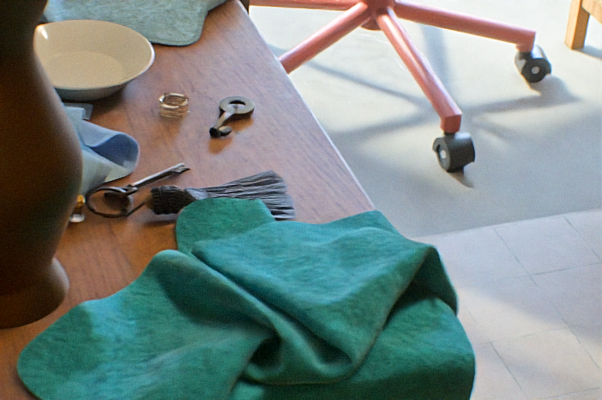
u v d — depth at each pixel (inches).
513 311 95.95
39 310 34.43
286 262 35.71
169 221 38.16
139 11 46.90
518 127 116.09
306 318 33.47
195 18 47.13
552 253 101.78
